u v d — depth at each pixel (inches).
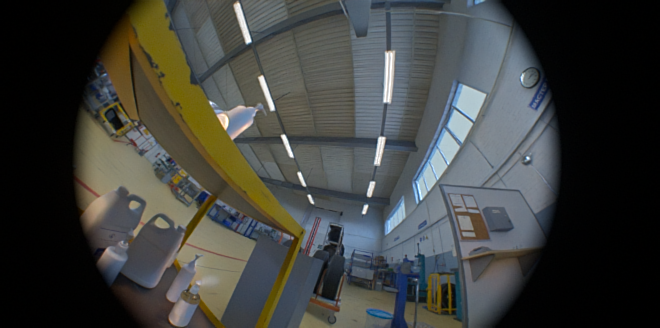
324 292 40.36
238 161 7.74
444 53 91.65
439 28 83.52
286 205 545.49
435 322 27.73
